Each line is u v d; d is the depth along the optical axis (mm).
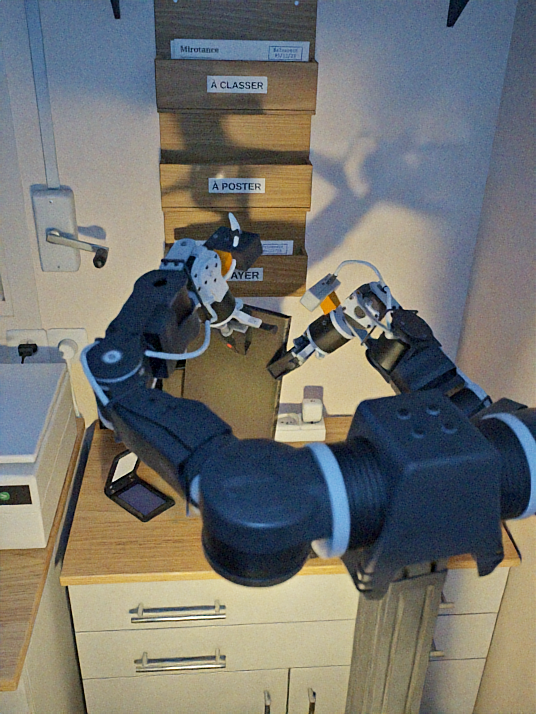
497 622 1338
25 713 1034
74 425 1422
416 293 1462
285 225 1361
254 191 1272
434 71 1256
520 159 1209
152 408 677
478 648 1327
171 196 1264
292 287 1368
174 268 842
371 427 637
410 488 589
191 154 1282
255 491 582
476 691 1388
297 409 1575
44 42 1183
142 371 730
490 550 658
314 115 1275
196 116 1251
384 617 701
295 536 580
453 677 1361
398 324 951
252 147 1285
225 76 1175
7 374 1329
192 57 1163
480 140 1321
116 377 703
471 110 1293
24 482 1100
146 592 1188
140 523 1257
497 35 1235
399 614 716
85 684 1285
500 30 1232
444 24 1220
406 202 1367
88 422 1546
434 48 1237
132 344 735
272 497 578
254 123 1265
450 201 1373
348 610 1249
